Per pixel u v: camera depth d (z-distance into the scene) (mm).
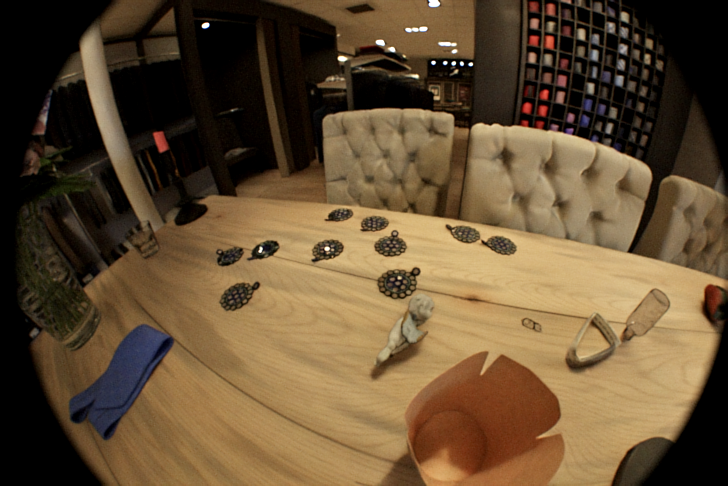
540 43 866
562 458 75
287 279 395
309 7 2314
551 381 213
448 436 183
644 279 307
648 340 208
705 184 512
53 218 900
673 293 256
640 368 181
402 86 1848
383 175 834
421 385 238
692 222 278
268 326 314
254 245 489
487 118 1315
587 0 552
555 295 320
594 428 150
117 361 207
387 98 1943
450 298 341
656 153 831
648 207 1047
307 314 332
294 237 504
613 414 152
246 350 280
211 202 741
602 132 985
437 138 727
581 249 408
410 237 478
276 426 201
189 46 1290
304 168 3529
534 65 987
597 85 849
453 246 445
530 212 479
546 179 451
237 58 2603
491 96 1217
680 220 294
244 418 205
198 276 410
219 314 331
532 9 748
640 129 824
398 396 230
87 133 1035
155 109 1678
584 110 971
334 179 902
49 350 198
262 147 3529
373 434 197
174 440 165
